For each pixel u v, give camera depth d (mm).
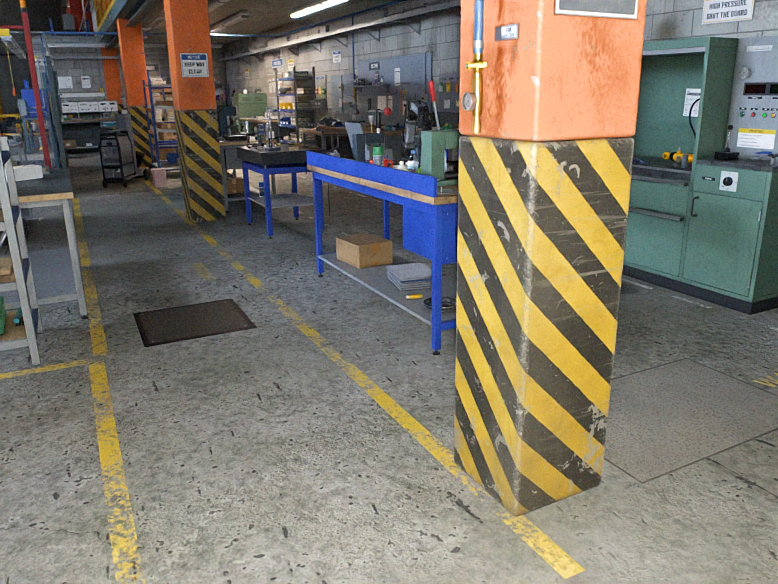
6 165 3619
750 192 3878
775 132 3949
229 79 18061
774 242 3924
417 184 3334
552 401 2080
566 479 2217
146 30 13000
